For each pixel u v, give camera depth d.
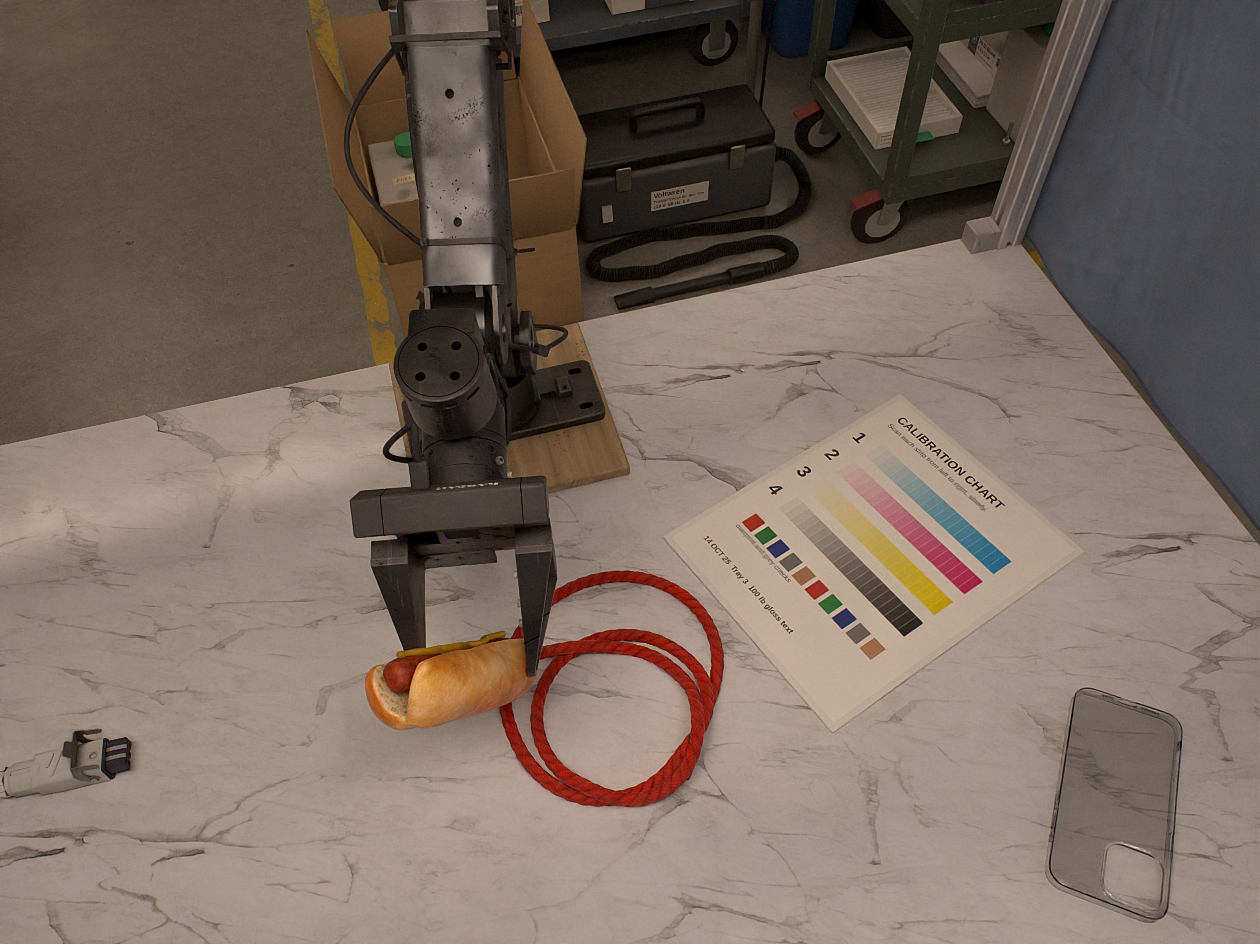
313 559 0.917
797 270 2.202
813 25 2.238
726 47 2.634
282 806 0.784
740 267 2.163
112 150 2.525
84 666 0.860
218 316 2.167
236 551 0.925
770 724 0.811
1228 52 0.816
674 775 0.768
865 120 2.158
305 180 2.436
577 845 0.759
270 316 2.163
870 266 1.125
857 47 2.706
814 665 0.837
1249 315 0.855
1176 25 0.857
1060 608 0.866
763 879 0.741
